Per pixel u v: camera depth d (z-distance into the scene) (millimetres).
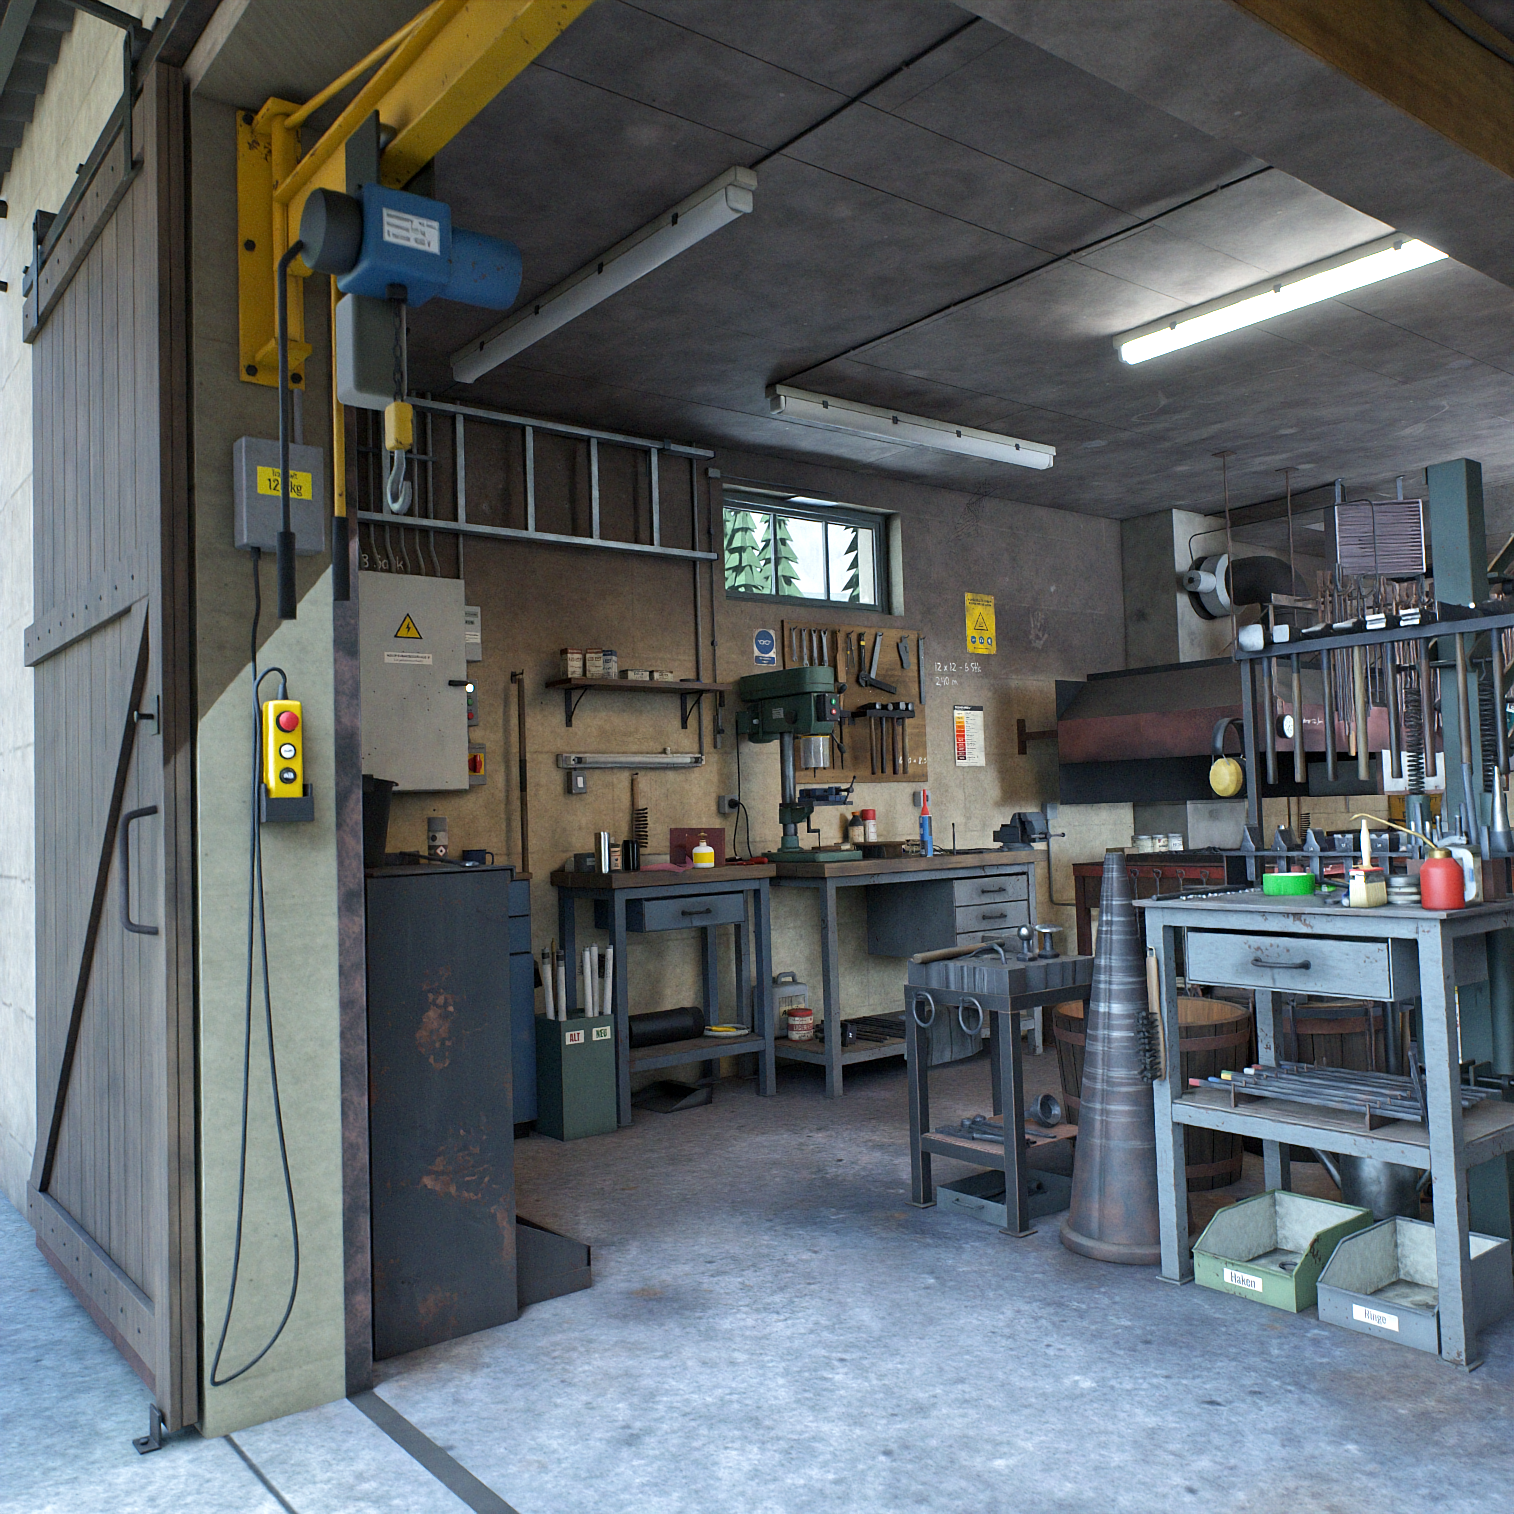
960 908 5413
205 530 2424
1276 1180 3219
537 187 3237
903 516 6248
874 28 2623
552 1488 2126
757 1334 2727
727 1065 5423
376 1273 2661
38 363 3417
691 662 5431
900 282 3894
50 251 3267
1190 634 7061
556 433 5016
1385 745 6061
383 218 1981
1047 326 4295
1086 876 6186
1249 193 3395
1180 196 3400
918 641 6235
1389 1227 2900
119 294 2724
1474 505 3113
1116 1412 2327
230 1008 2401
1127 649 7249
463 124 1932
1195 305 4153
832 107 2913
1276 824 8100
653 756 5239
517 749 4913
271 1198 2426
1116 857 3250
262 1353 2364
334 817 2541
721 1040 4978
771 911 5613
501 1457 2235
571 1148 4316
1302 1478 2082
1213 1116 2870
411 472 4716
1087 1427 2275
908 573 6246
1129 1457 2166
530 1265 2938
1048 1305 2833
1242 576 6864
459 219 3395
